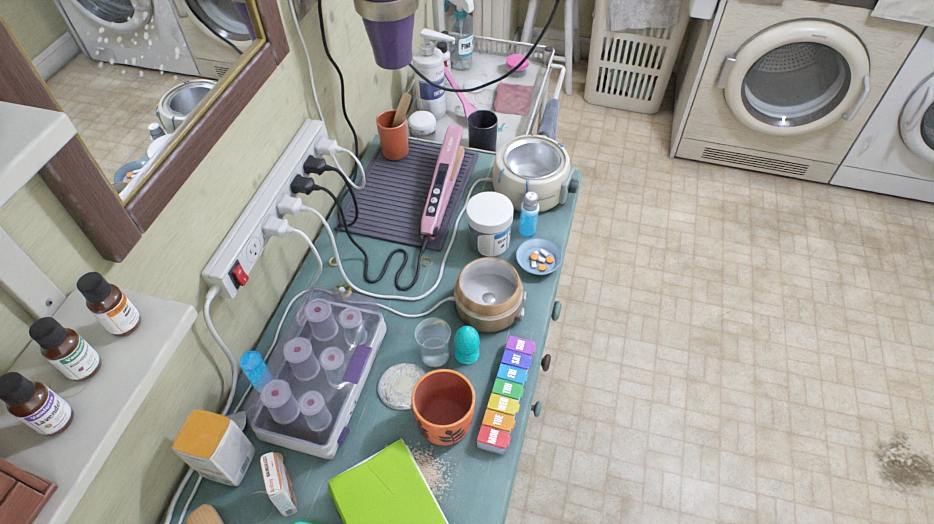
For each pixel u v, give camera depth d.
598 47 2.433
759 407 1.777
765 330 1.943
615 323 1.959
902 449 1.694
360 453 0.859
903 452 1.689
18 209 0.521
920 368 1.856
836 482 1.638
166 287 0.742
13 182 0.364
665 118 2.610
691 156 2.414
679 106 2.456
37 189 0.536
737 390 1.811
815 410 1.770
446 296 1.029
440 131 1.396
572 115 2.620
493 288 1.003
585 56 2.864
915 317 1.974
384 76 1.315
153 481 0.793
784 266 2.106
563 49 2.866
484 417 0.866
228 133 0.803
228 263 0.811
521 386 0.897
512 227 1.126
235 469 0.805
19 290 0.525
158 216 0.702
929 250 2.153
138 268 0.686
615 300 2.016
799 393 1.804
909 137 2.051
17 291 0.523
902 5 1.751
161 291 0.734
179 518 0.801
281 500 0.762
